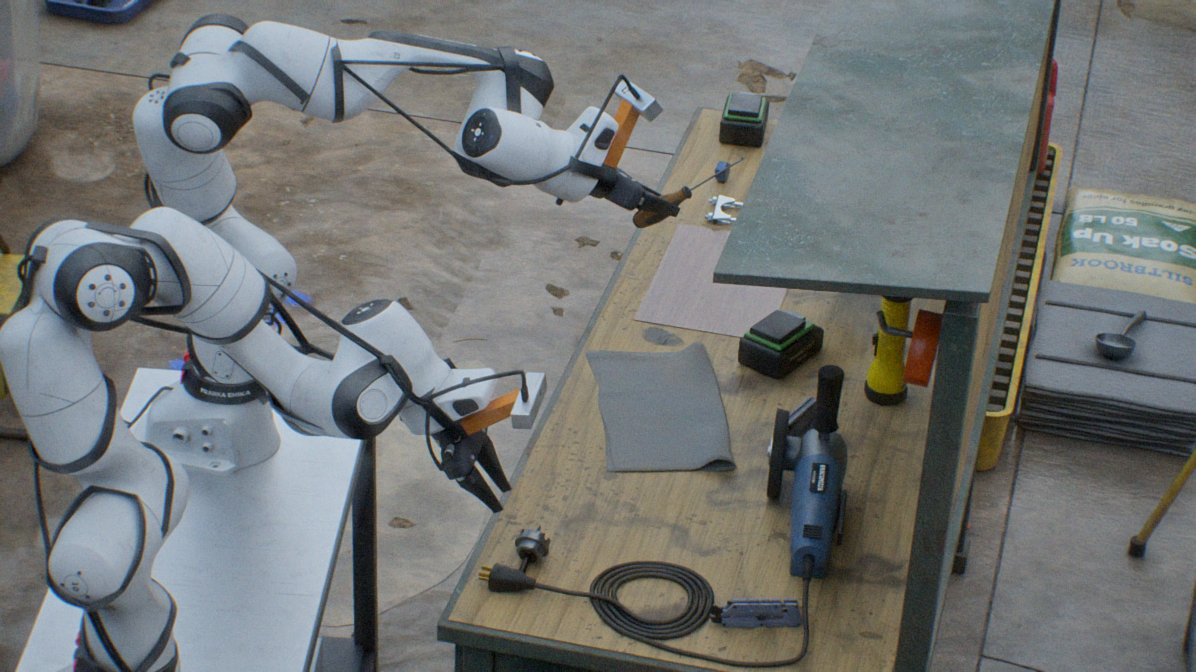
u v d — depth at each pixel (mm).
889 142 3082
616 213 5986
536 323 5526
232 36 3359
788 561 3314
